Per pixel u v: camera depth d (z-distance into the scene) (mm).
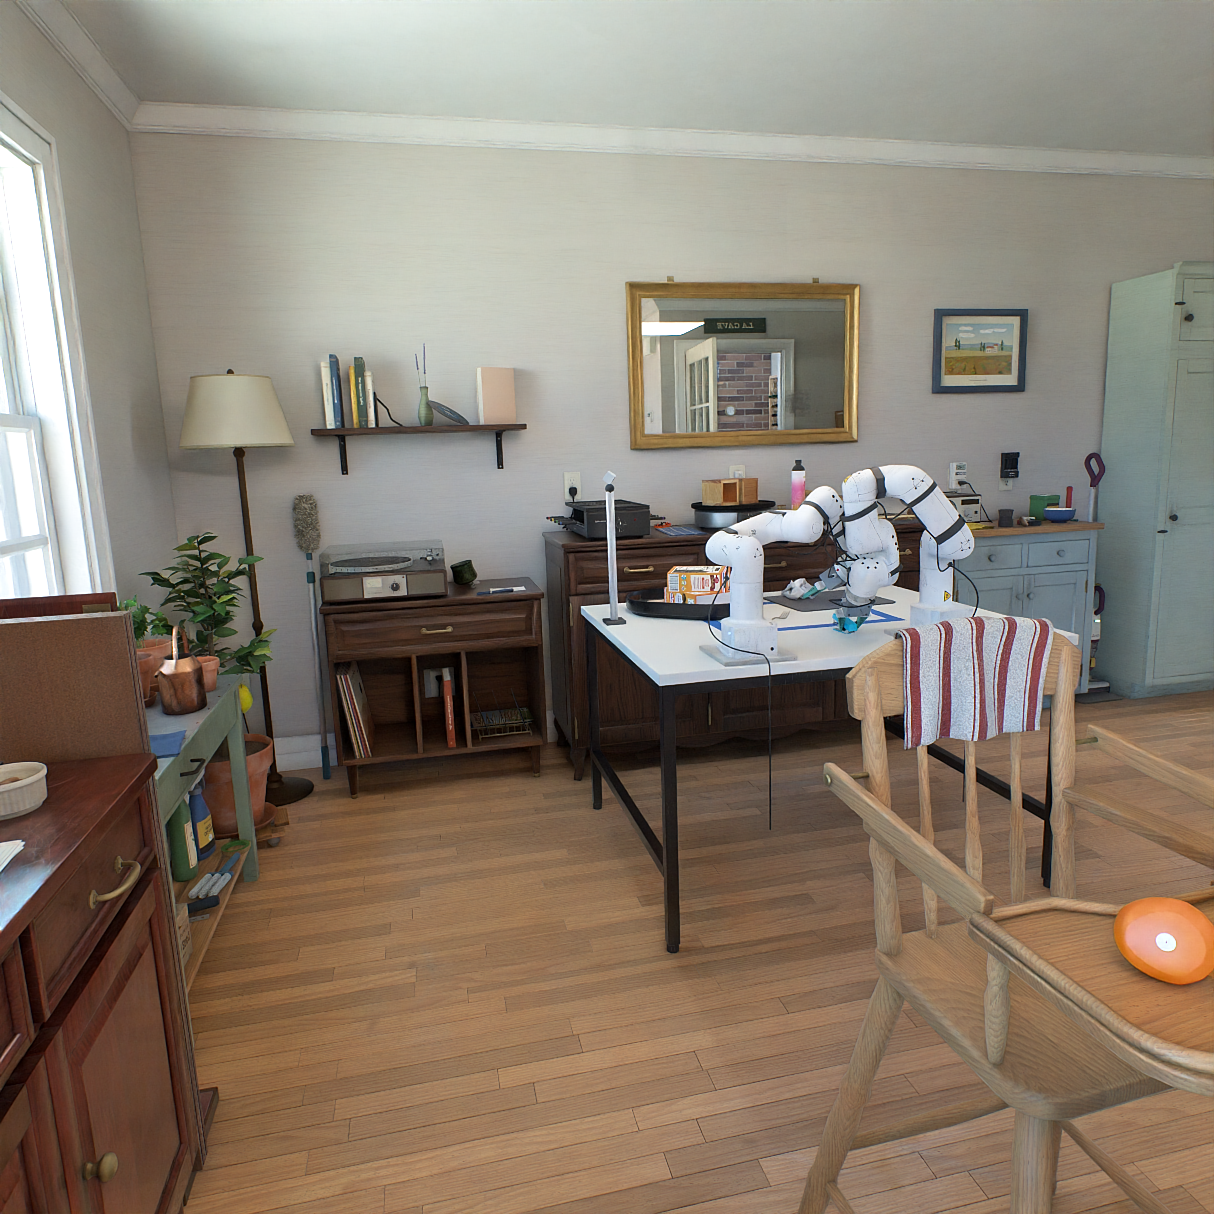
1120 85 3033
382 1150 1516
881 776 1070
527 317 3351
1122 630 3959
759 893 2344
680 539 3091
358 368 3065
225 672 2551
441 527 3406
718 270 3492
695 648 2185
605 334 3430
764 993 1915
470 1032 1819
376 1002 1930
